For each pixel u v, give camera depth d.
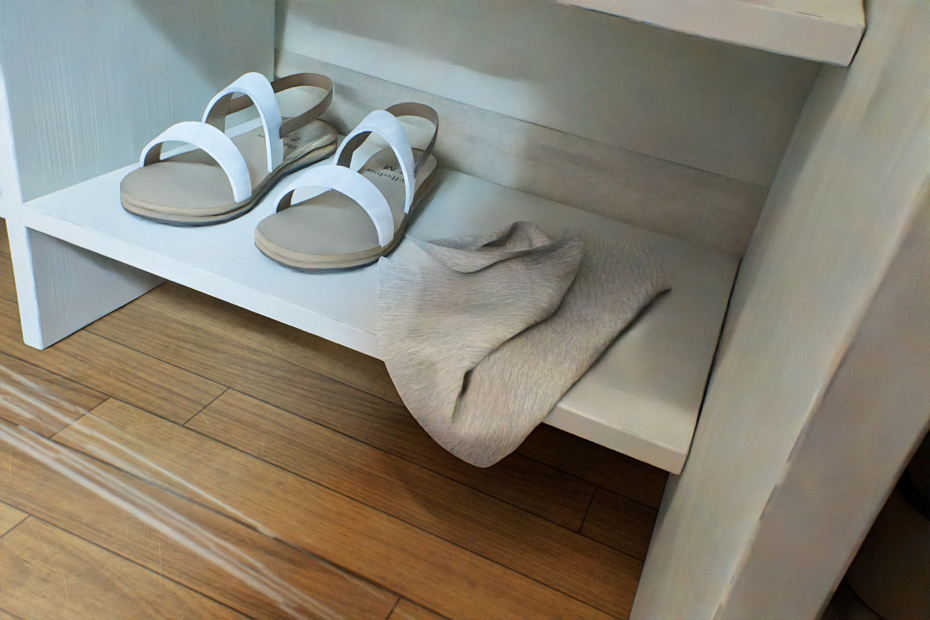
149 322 0.719
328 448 0.616
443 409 0.495
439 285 0.590
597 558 0.565
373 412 0.660
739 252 0.727
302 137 0.750
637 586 0.550
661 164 0.732
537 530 0.578
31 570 0.491
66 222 0.587
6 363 0.644
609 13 0.385
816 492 0.169
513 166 0.775
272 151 0.677
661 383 0.529
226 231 0.611
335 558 0.529
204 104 0.743
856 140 0.243
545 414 0.490
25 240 0.611
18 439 0.578
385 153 0.749
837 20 0.353
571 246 0.616
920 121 0.159
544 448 0.656
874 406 0.157
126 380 0.648
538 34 0.731
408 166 0.647
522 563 0.550
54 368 0.647
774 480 0.173
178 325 0.721
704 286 0.662
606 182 0.746
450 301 0.566
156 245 0.577
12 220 0.607
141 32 0.647
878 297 0.148
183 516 0.540
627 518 0.604
